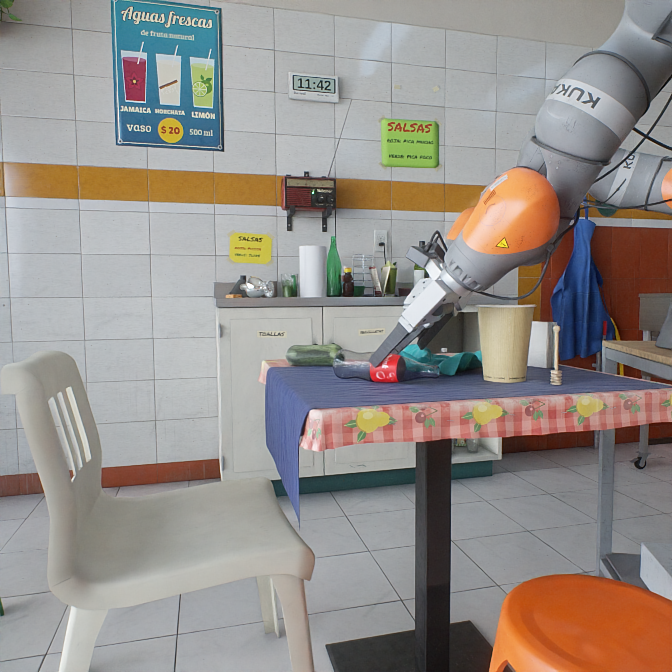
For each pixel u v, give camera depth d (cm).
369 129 281.4
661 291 333.9
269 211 271.7
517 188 82.7
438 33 287.0
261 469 237.9
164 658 136.9
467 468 271.1
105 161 251.6
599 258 321.3
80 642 88.4
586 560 186.2
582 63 79.5
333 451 245.8
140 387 262.3
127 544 107.4
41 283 248.5
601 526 159.1
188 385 267.8
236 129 265.0
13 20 238.5
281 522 113.6
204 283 266.4
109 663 135.1
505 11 296.4
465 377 110.1
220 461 245.1
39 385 87.8
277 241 273.8
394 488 257.8
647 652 70.6
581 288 314.0
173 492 131.8
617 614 79.1
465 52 291.5
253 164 268.2
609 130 78.5
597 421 90.0
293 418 88.5
